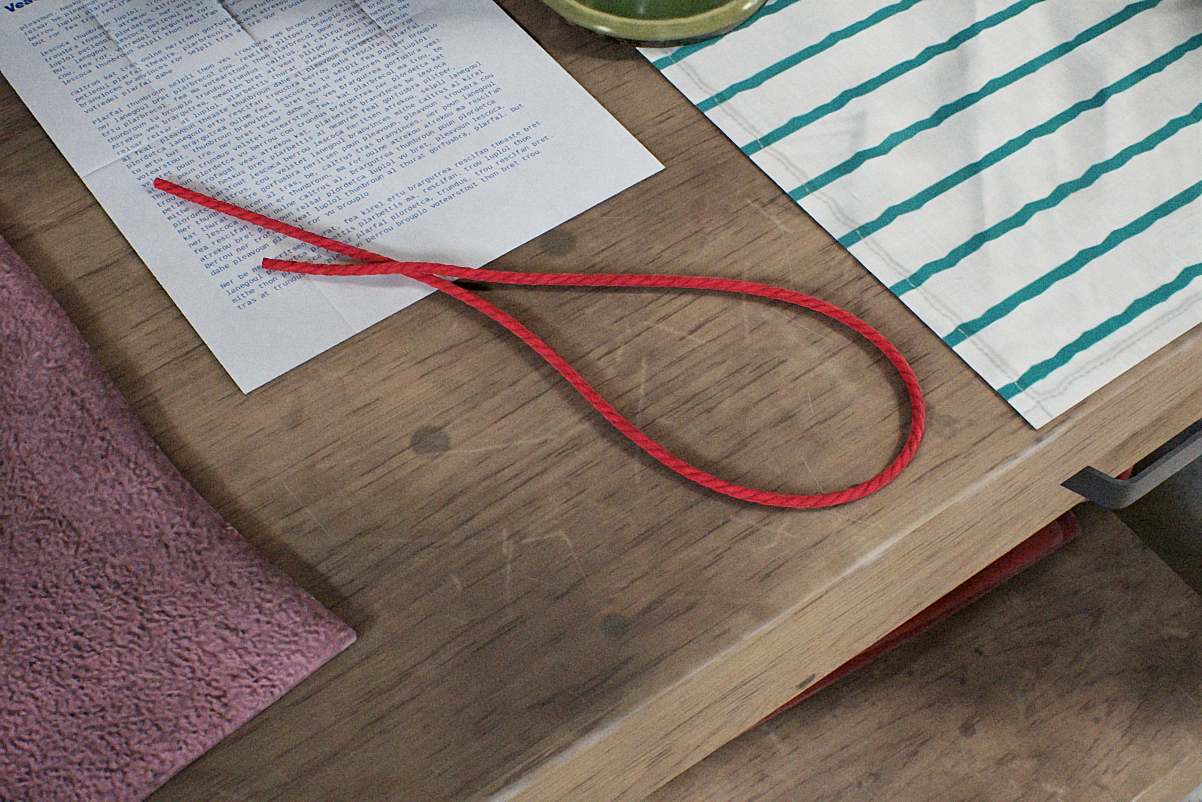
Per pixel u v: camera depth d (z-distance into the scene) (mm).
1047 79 718
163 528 595
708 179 689
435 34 731
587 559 595
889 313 653
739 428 625
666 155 695
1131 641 1381
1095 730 1339
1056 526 1400
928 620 1378
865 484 607
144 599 580
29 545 592
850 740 1335
